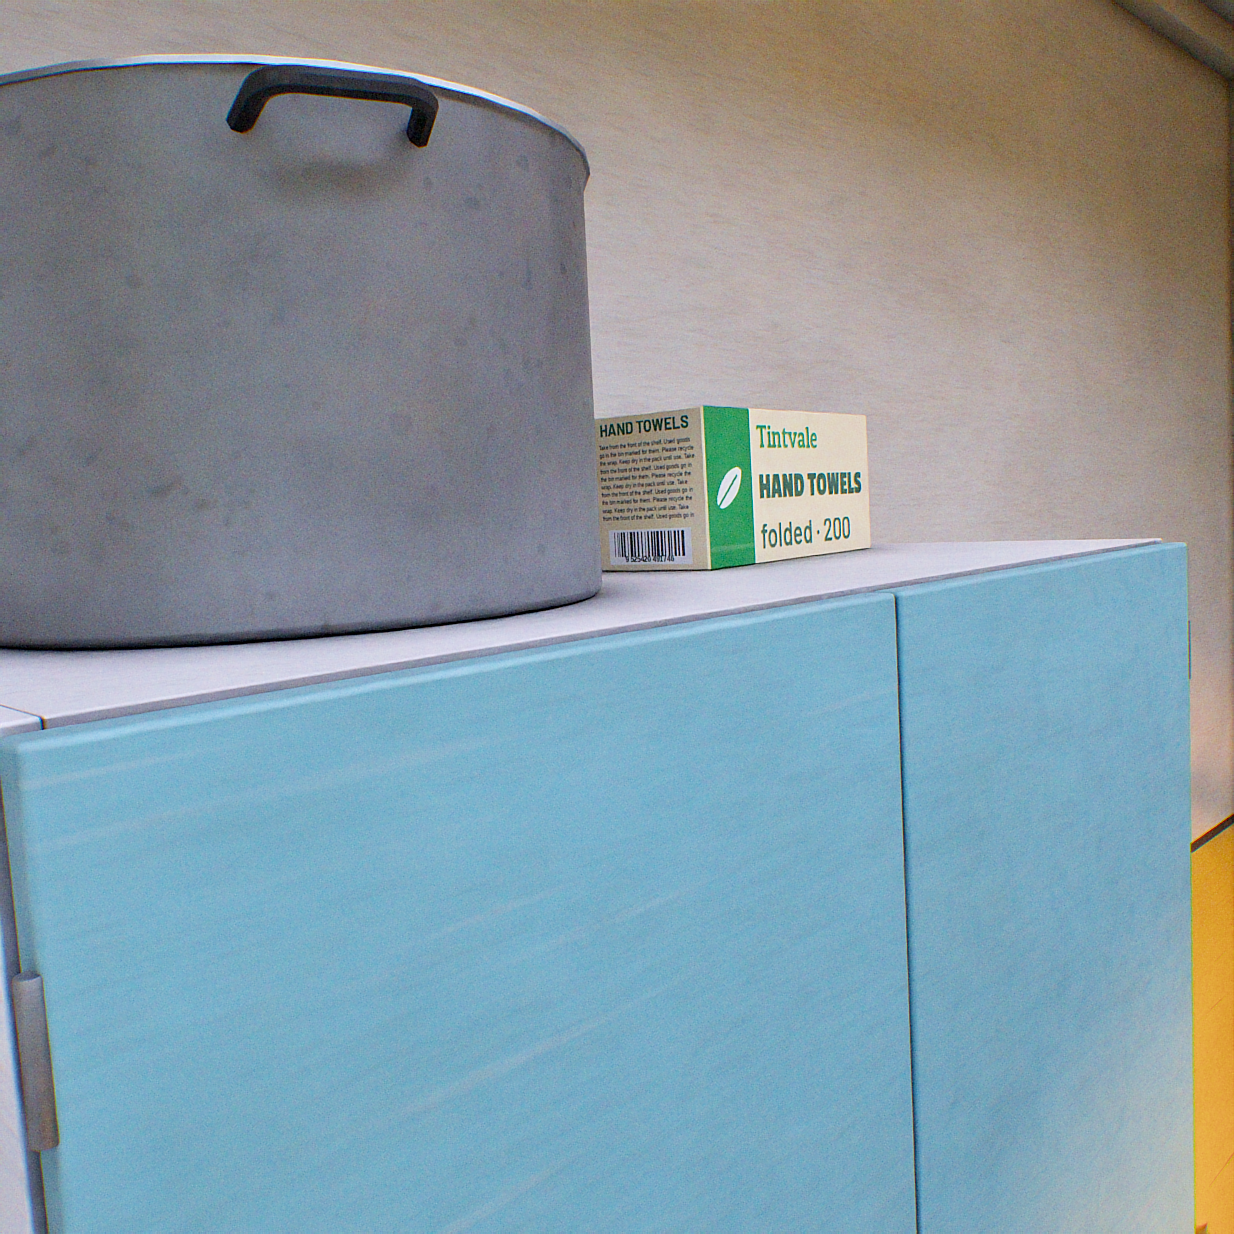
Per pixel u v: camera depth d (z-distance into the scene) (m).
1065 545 0.807
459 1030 0.362
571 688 0.393
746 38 1.195
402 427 0.453
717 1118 0.454
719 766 0.450
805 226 1.276
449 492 0.466
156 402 0.430
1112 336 1.883
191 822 0.298
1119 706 0.733
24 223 0.433
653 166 1.100
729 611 0.482
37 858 0.271
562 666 0.389
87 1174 0.281
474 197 0.469
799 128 1.264
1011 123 1.616
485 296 0.475
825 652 0.499
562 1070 0.394
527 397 0.497
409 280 0.451
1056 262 1.729
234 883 0.307
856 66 1.340
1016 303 1.639
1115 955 0.737
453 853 0.358
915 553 0.813
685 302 1.137
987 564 0.655
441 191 0.458
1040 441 1.704
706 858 0.446
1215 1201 2.353
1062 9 1.723
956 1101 0.592
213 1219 0.305
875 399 1.385
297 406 0.436
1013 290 1.632
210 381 0.429
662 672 0.425
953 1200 0.592
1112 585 0.720
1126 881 0.748
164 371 0.428
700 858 0.443
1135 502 1.969
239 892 0.308
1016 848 0.634
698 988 0.444
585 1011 0.401
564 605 0.537
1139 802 0.760
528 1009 0.382
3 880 0.284
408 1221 0.350
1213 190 2.209
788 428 0.819
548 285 0.511
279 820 0.316
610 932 0.409
